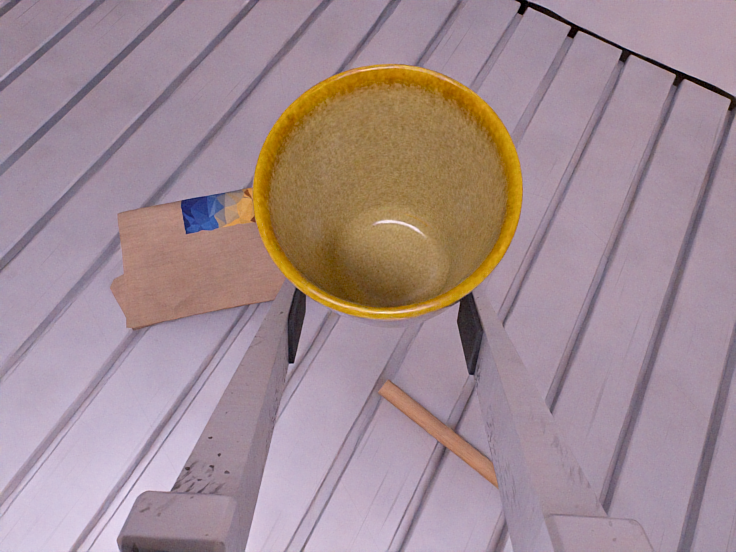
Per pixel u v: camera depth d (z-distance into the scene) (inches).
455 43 20.88
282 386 6.55
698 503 15.07
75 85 18.34
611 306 17.03
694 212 19.37
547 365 16.04
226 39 19.81
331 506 13.93
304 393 15.00
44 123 17.69
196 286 15.31
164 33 19.63
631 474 15.02
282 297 6.98
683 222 18.58
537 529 4.39
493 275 17.05
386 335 15.91
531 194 18.43
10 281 15.45
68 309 15.29
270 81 19.25
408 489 14.28
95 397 14.42
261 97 18.93
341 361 15.46
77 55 18.84
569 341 16.92
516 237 17.69
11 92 17.97
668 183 19.19
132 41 19.44
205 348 15.23
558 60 21.70
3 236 15.96
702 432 15.70
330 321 16.40
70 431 14.04
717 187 19.33
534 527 4.46
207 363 15.37
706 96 21.05
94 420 14.20
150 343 15.13
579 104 20.26
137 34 19.53
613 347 16.48
